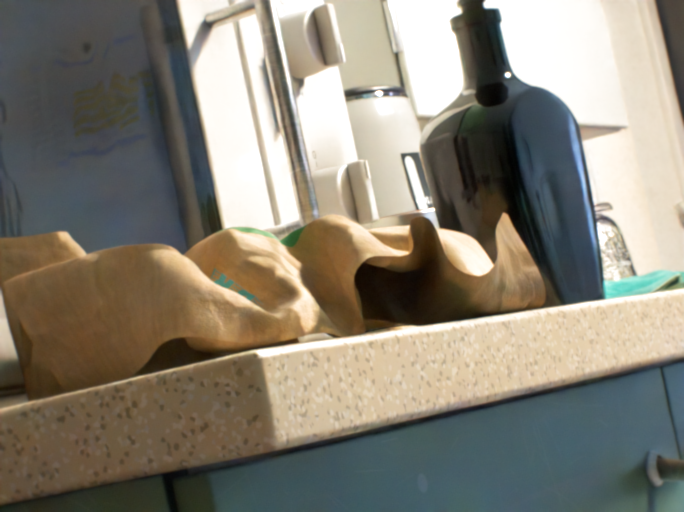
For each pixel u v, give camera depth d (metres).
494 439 0.968
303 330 0.844
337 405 0.772
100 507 0.783
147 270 0.856
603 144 2.676
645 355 1.050
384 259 0.873
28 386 0.905
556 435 1.029
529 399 1.011
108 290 0.861
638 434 1.121
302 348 0.761
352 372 0.788
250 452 0.736
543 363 0.940
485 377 0.885
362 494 0.851
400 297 0.957
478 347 0.886
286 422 0.739
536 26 2.185
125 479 0.767
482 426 0.960
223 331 0.831
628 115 2.780
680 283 1.315
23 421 0.788
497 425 0.974
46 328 0.876
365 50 1.918
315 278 0.905
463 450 0.938
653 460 1.121
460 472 0.931
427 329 0.850
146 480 0.771
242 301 0.844
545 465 1.010
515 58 2.116
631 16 2.880
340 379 0.779
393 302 0.963
